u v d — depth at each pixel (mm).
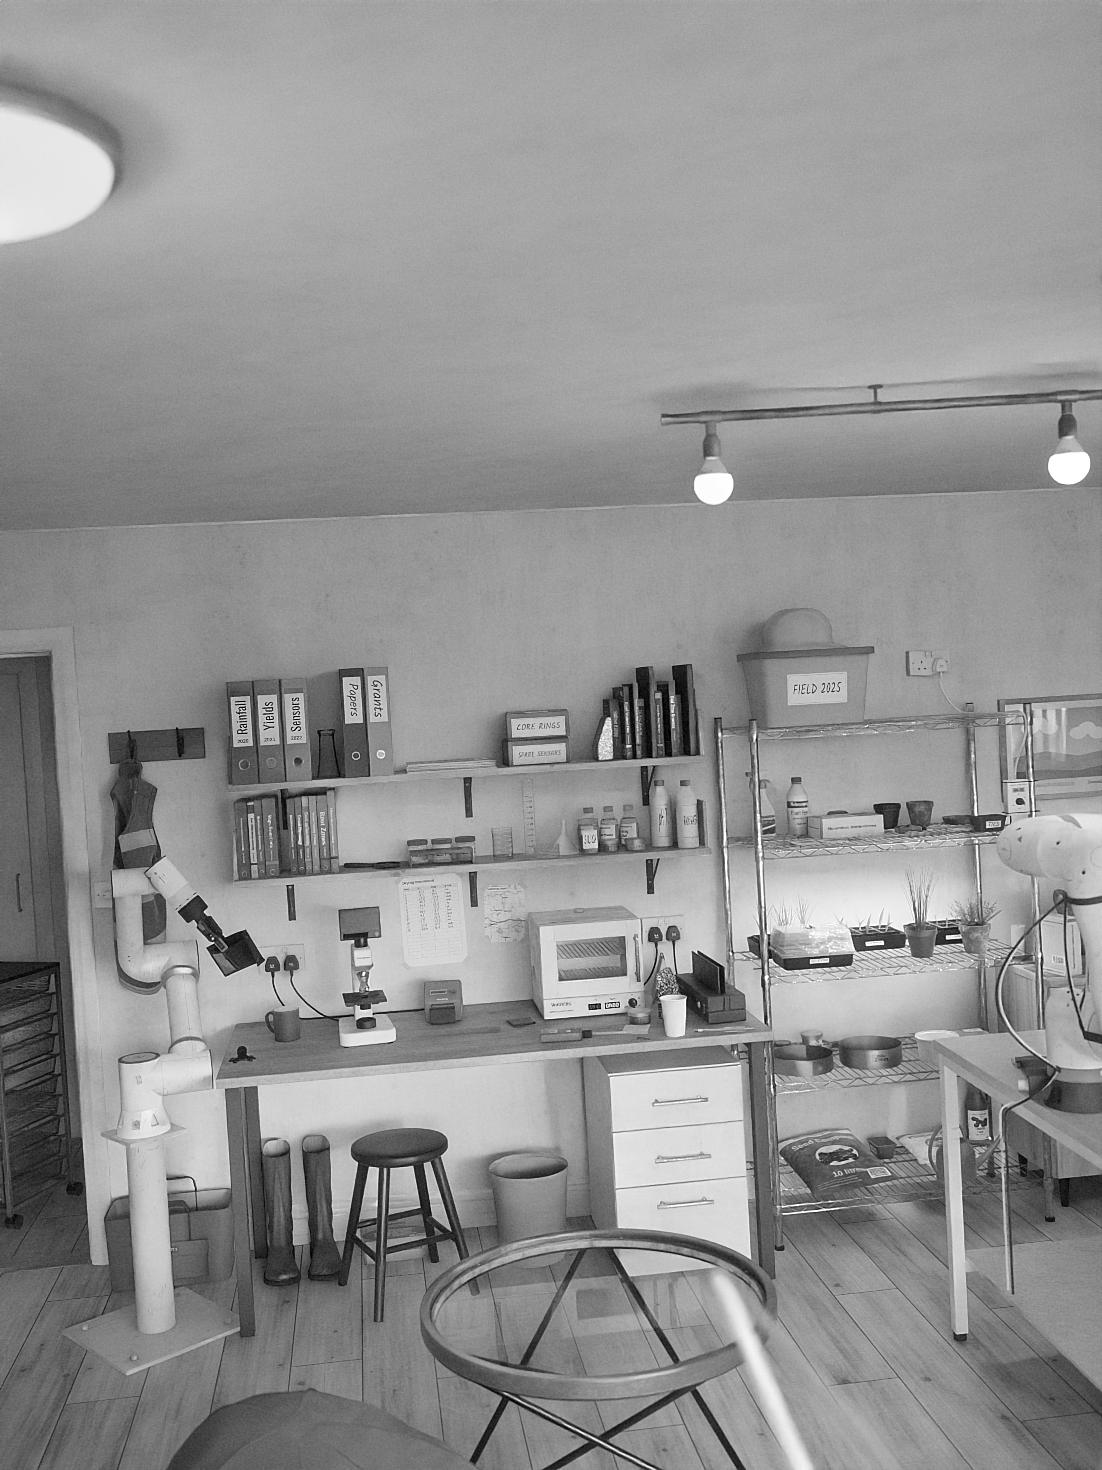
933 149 1668
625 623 4842
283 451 3423
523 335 2434
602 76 1418
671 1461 3298
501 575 4785
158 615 4649
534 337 2452
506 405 3021
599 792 4846
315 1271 4425
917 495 4953
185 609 4659
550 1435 3443
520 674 4802
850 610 4939
